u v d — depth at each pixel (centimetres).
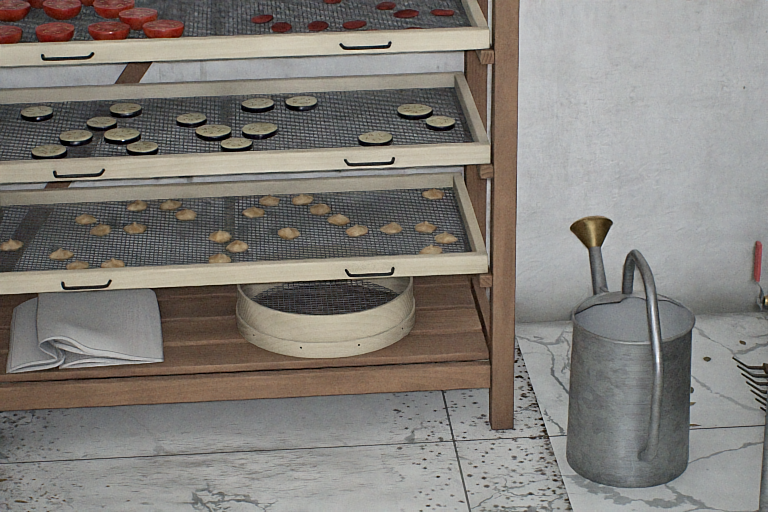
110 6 324.8
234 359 332.3
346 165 316.0
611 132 363.2
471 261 324.6
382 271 324.1
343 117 358.0
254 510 312.4
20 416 343.9
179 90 349.5
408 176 359.8
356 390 332.3
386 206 352.2
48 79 350.7
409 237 368.6
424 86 352.9
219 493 317.7
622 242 372.5
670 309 322.9
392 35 307.8
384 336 335.1
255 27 319.9
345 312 346.6
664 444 315.5
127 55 305.7
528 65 356.6
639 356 308.2
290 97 348.7
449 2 332.4
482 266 325.1
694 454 327.5
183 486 320.0
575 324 313.6
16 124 353.6
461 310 349.7
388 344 336.4
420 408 344.6
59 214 351.1
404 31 308.2
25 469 326.0
